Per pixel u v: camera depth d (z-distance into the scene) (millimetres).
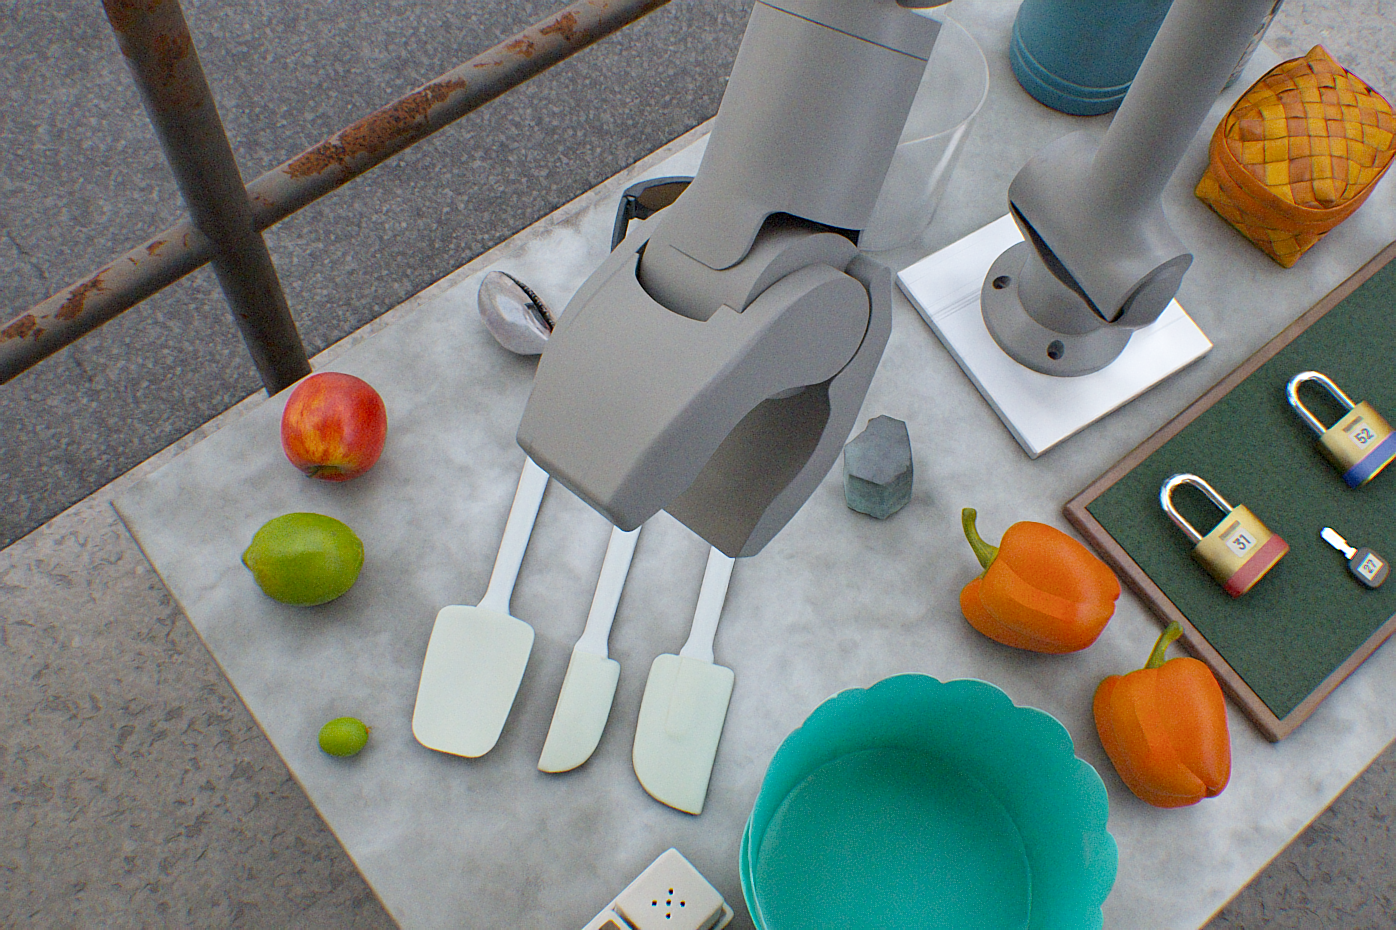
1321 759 930
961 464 998
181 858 1378
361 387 922
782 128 521
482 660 901
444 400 987
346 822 866
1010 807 892
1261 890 1448
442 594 931
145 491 943
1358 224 1112
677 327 534
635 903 789
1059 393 1013
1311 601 961
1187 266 938
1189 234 1094
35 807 1385
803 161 523
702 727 901
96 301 1138
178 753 1420
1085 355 1011
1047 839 858
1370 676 957
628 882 865
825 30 510
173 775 1411
